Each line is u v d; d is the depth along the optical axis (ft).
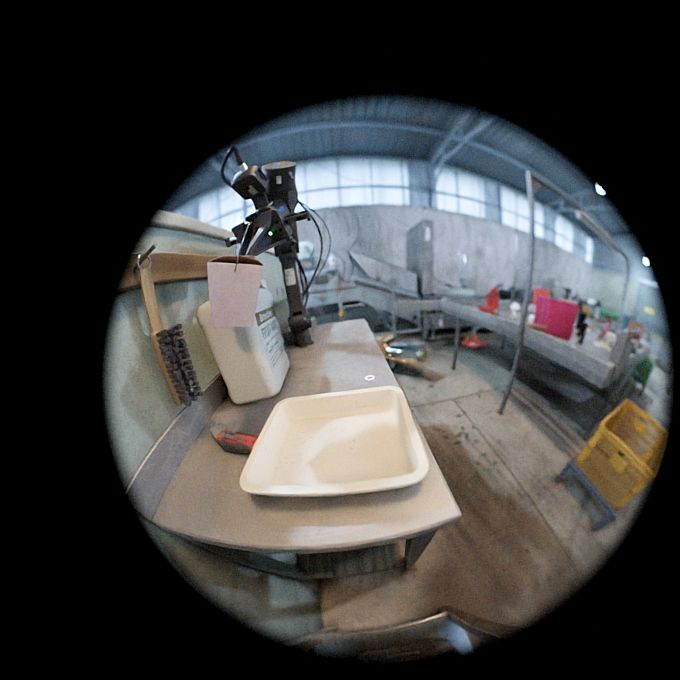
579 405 4.437
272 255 2.314
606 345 2.963
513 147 5.194
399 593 1.574
